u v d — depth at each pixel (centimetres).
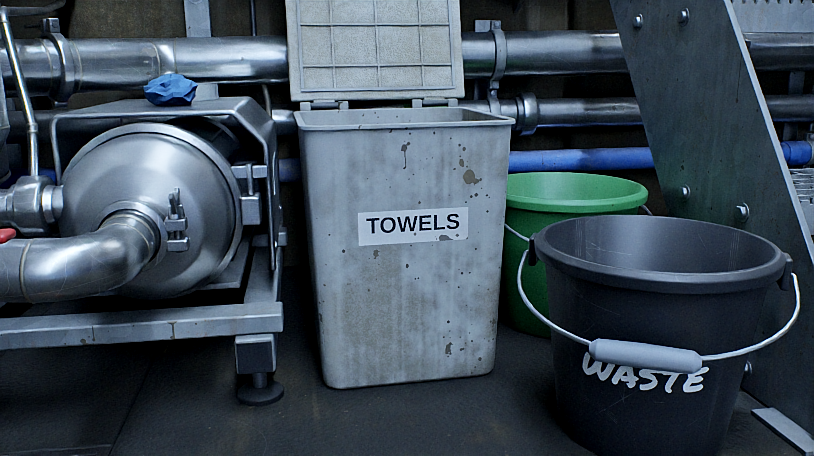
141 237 58.0
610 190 97.0
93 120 87.3
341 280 71.8
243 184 86.8
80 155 69.0
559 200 81.3
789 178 66.3
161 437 66.4
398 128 68.5
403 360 75.8
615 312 56.4
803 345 64.7
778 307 68.0
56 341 66.9
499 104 112.4
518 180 100.3
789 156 124.1
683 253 71.2
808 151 124.1
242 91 113.7
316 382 77.6
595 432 61.8
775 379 68.9
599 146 125.8
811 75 129.0
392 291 73.2
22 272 50.4
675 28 84.2
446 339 76.1
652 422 58.5
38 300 52.1
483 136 70.4
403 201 70.7
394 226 71.1
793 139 131.0
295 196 119.4
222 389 76.2
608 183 97.2
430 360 76.4
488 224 73.2
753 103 70.3
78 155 69.0
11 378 79.2
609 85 123.2
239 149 95.6
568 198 101.1
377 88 89.0
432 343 75.9
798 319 65.3
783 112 120.4
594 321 58.2
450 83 91.1
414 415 70.1
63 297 52.5
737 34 72.6
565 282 60.0
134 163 64.9
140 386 77.3
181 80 80.9
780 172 66.8
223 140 95.1
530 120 112.4
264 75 103.5
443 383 77.0
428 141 69.4
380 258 71.9
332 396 74.3
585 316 58.8
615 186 96.2
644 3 91.4
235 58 101.6
